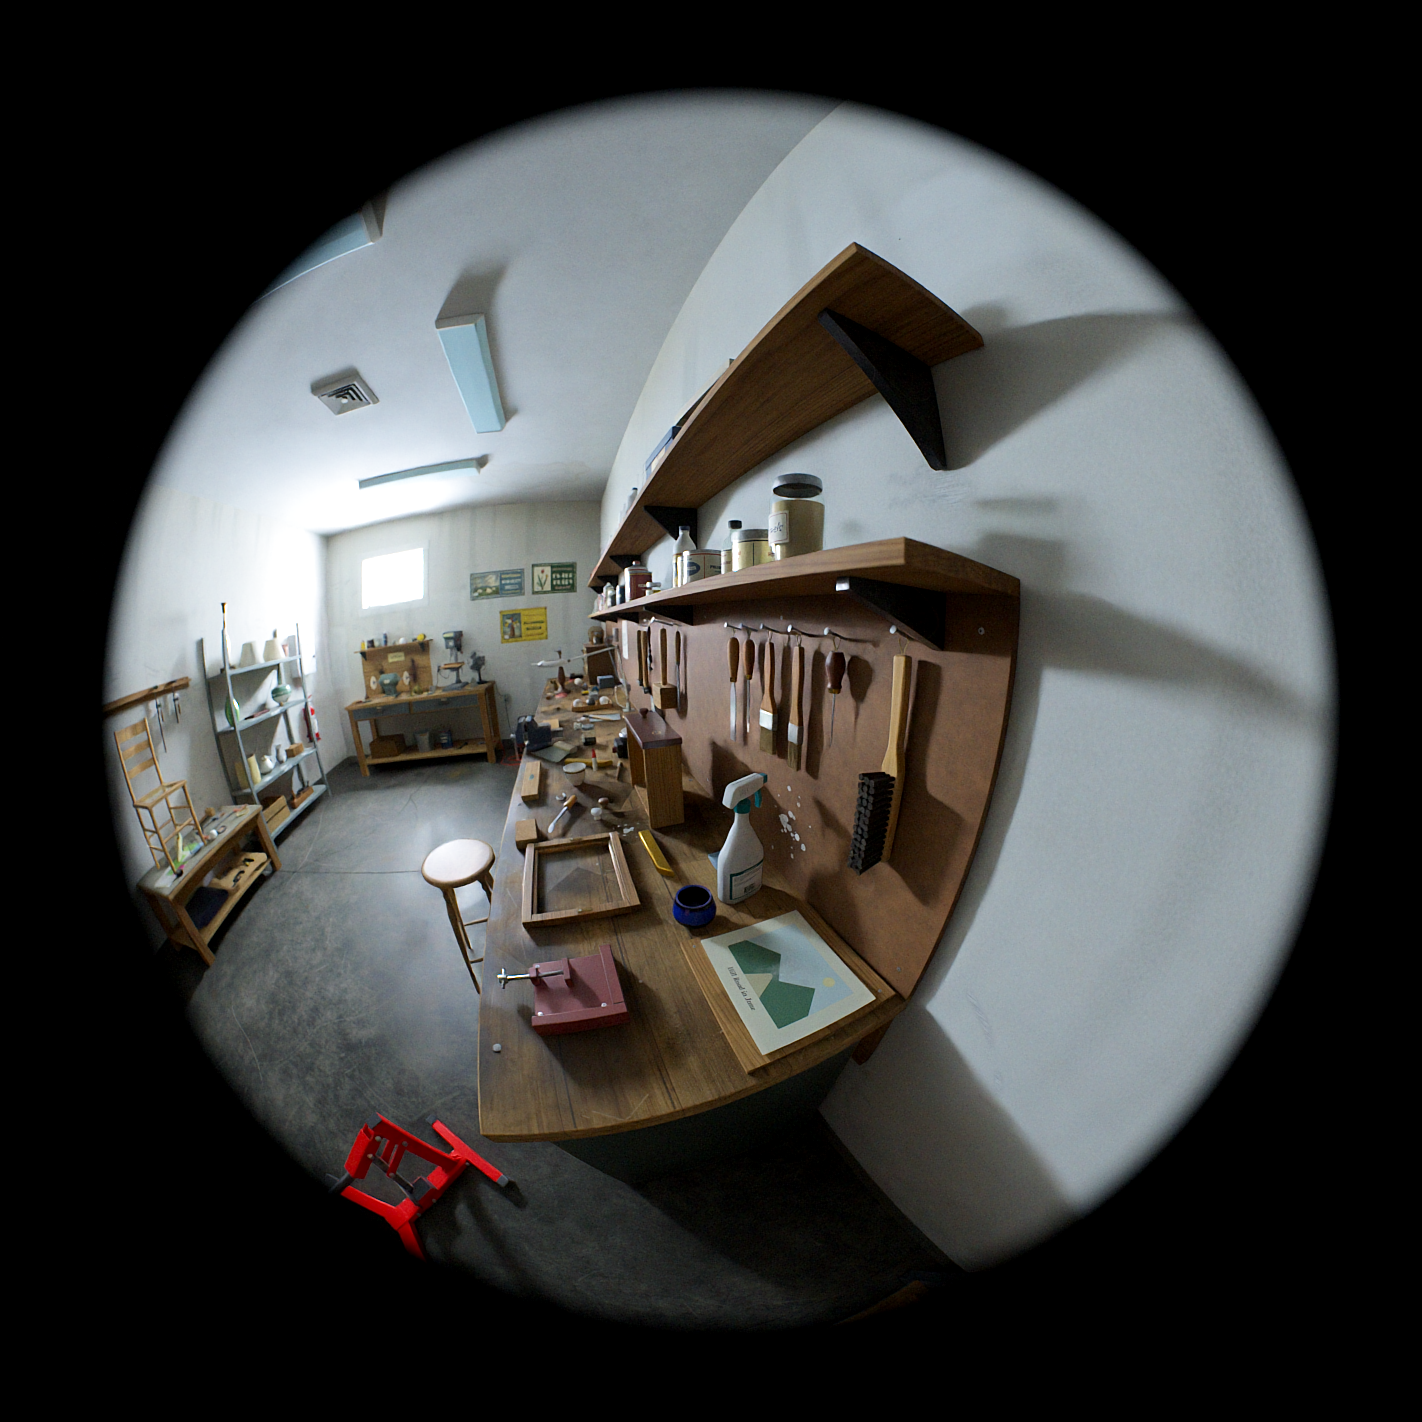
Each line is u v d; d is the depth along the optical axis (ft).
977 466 0.989
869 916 1.749
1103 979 0.586
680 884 2.547
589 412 6.467
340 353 1.658
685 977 1.732
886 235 0.708
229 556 3.173
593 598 14.122
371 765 10.955
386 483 6.484
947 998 1.256
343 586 9.394
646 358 4.728
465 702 11.256
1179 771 0.482
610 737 5.868
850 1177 1.516
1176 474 0.321
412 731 12.073
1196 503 0.294
